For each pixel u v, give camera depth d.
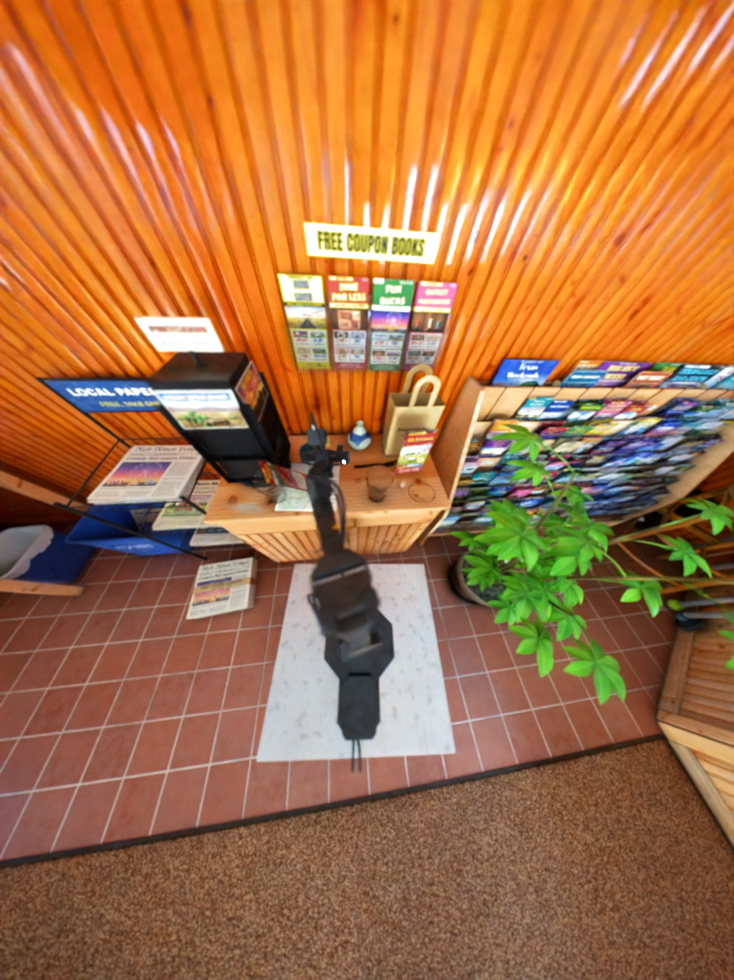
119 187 0.372
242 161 0.362
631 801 0.800
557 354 0.723
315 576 0.347
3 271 0.441
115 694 0.909
